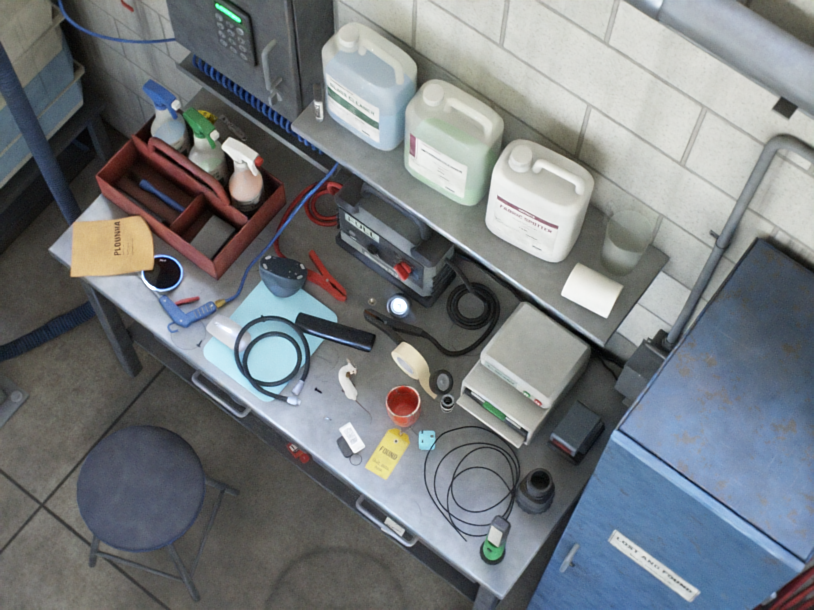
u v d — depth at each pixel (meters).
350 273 3.493
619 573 2.986
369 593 4.084
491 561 3.206
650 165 2.640
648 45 2.350
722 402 2.422
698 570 2.636
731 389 2.432
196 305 3.457
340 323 3.441
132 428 3.779
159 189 3.574
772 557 2.338
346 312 3.453
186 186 3.520
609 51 2.439
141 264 3.475
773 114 2.272
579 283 2.759
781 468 2.378
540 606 3.687
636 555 2.811
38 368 4.343
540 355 3.238
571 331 3.433
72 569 4.104
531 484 3.149
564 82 2.613
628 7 2.305
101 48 4.143
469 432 3.337
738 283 2.509
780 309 2.490
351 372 3.360
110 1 3.804
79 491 3.711
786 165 2.357
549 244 2.773
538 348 3.245
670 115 2.468
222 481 4.210
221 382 3.382
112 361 4.355
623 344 3.343
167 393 4.316
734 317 2.484
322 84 3.183
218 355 3.402
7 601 4.066
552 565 3.292
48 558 4.116
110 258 3.499
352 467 3.301
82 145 4.580
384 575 4.105
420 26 2.803
